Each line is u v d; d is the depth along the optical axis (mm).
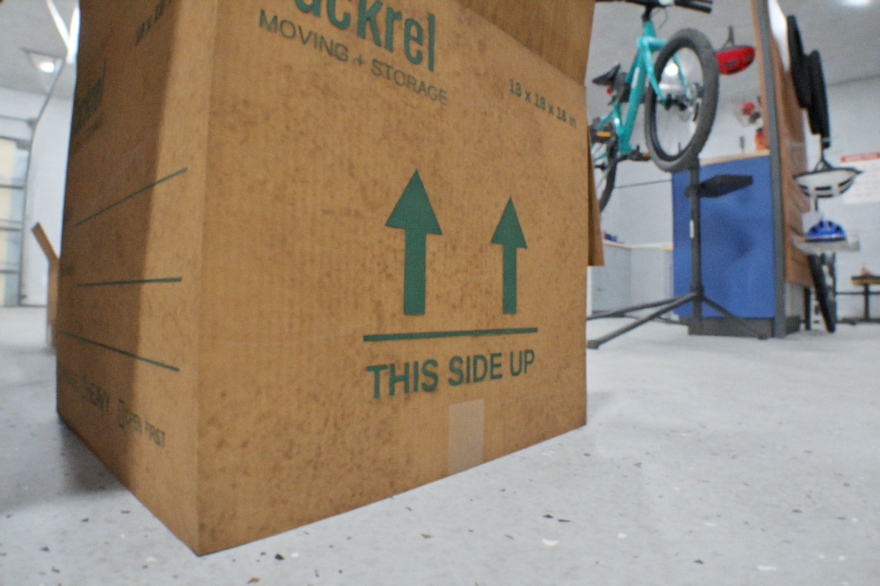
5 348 1243
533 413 512
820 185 2179
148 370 326
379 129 369
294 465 311
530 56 525
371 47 364
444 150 421
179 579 241
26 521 285
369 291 358
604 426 594
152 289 326
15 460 395
